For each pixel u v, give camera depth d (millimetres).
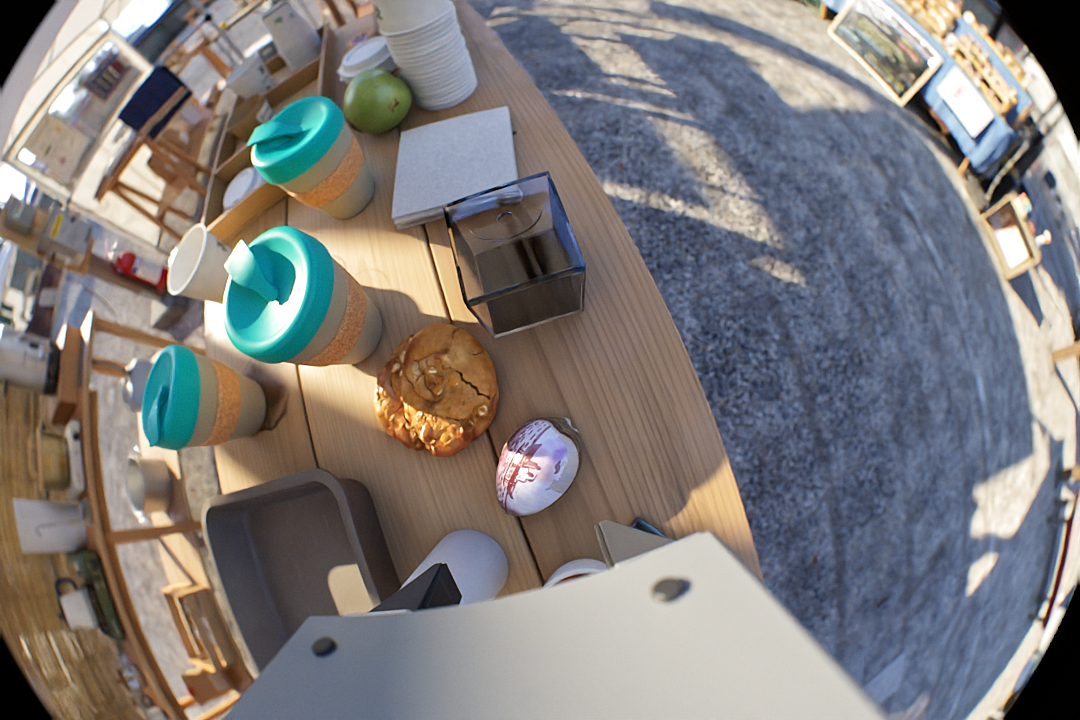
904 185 1055
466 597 172
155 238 1490
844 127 1163
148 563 1256
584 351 269
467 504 259
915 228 1010
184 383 192
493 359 277
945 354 891
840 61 1256
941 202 994
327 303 196
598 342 269
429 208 293
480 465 263
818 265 1070
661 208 1210
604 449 253
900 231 1027
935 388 879
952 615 566
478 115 310
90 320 675
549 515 249
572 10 1539
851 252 1058
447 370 248
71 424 528
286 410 297
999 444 691
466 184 293
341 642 58
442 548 218
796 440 984
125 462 1441
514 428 265
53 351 511
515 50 1496
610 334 268
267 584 262
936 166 1025
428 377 247
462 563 198
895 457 879
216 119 2009
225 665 770
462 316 288
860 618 769
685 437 246
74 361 630
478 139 302
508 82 339
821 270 1065
